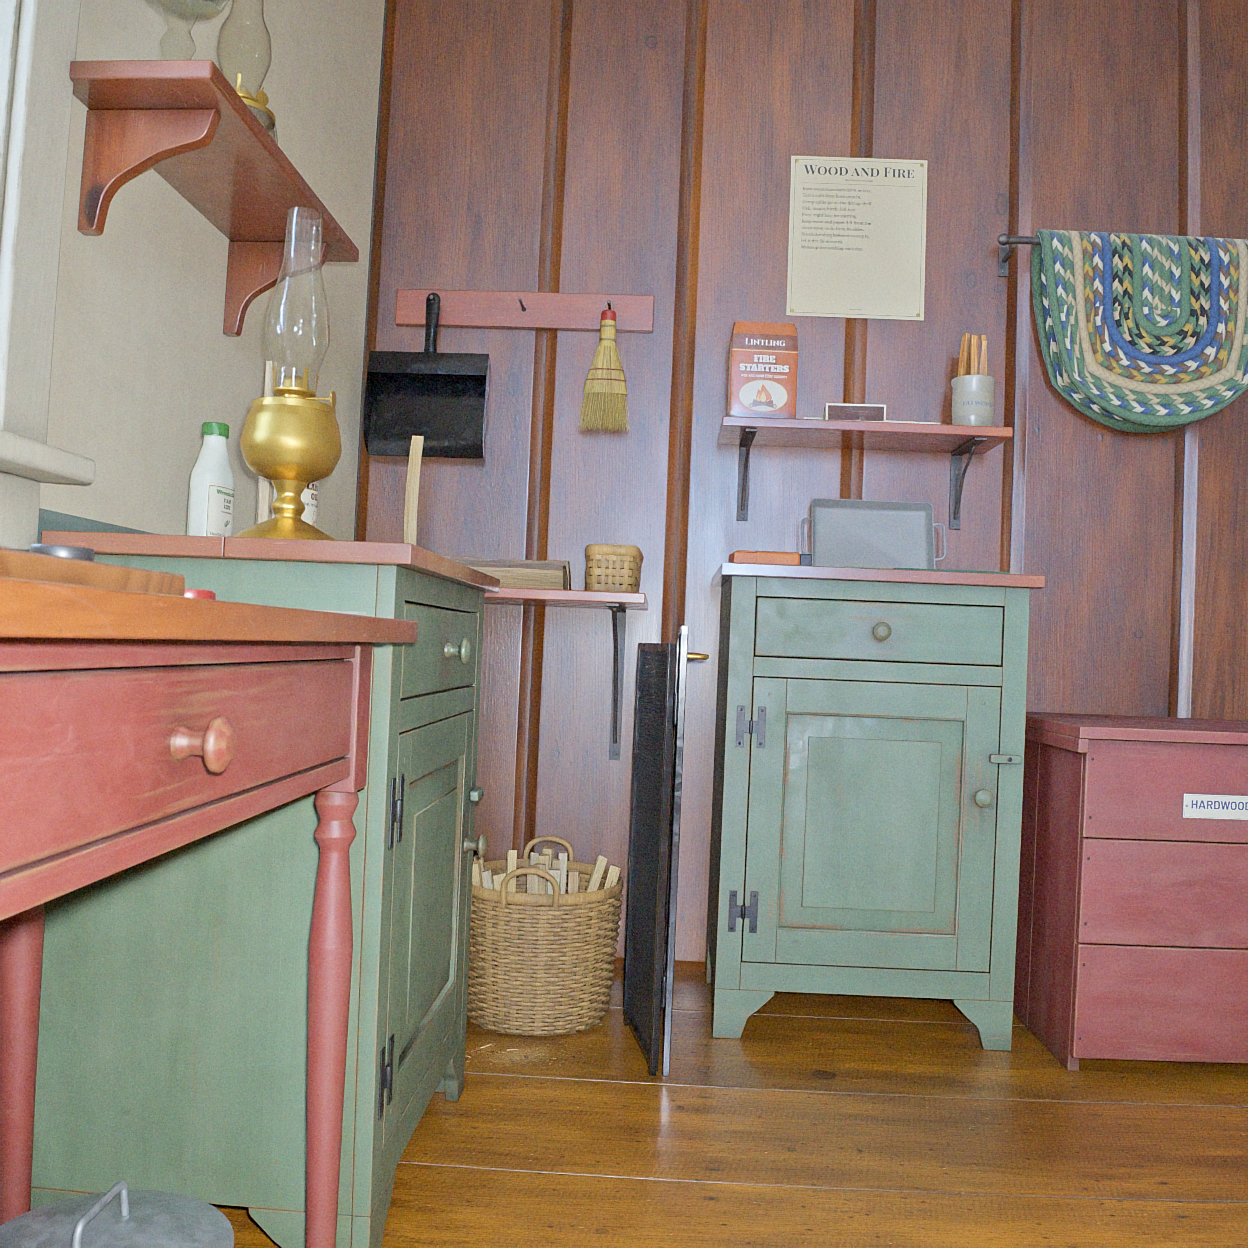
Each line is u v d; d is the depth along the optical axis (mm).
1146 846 1822
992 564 2342
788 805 1963
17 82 1080
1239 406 2330
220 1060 1130
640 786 1980
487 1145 1491
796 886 1955
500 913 1914
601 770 2361
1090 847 1826
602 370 2300
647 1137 1538
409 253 2405
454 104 2410
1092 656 2329
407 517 2099
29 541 1134
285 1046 1128
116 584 535
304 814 1133
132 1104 1132
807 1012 2110
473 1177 1398
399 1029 1228
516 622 2376
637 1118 1600
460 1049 1633
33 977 1014
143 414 1411
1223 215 2341
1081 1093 1743
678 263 2386
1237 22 2351
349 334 2295
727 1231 1289
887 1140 1553
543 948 1906
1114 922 1821
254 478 1803
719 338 2375
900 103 2374
